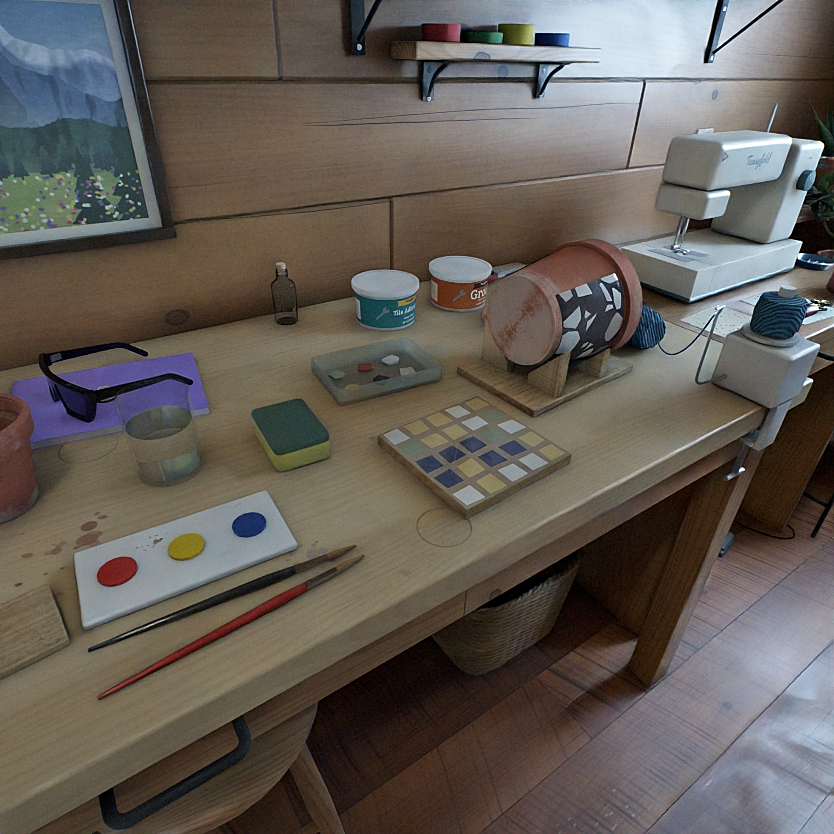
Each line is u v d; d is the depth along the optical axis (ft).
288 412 2.196
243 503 1.868
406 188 3.419
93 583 1.577
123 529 1.791
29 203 2.397
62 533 1.771
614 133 4.191
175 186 2.708
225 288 3.074
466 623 3.686
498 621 3.650
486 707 3.890
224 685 1.362
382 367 2.750
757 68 4.787
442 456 2.079
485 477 1.982
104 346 2.575
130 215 2.629
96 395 2.168
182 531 1.754
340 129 3.029
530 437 2.196
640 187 4.639
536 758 3.615
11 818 1.153
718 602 4.690
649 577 4.121
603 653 4.264
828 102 5.670
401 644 1.882
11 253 2.415
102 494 1.928
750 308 3.611
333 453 2.155
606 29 3.714
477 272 3.288
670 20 3.991
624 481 2.067
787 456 5.128
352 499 1.937
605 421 2.389
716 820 3.344
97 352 2.812
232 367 2.714
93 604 1.518
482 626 3.643
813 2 4.804
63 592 1.581
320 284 3.390
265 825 3.269
